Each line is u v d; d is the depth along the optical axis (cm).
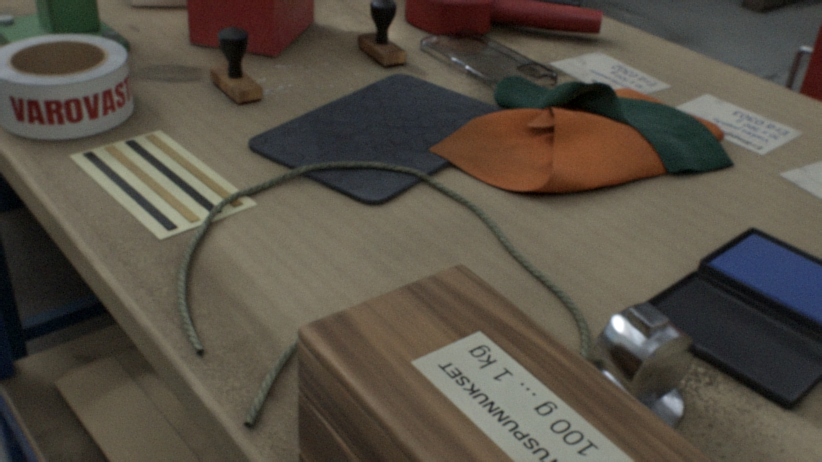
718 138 78.5
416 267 61.3
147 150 72.9
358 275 60.1
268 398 49.8
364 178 70.3
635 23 364.3
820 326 55.9
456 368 39.3
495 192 70.6
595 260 63.3
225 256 61.1
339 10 104.2
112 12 99.5
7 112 73.3
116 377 139.1
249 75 87.0
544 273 61.6
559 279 61.1
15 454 148.3
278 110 80.8
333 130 77.0
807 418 50.9
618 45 99.7
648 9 380.3
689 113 85.2
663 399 50.7
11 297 150.0
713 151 76.5
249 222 64.9
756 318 58.1
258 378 51.2
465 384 38.5
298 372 42.6
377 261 61.7
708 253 64.9
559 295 58.9
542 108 82.0
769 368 54.0
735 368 53.0
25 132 73.5
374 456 38.3
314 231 64.4
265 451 46.5
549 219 67.6
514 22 100.3
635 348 47.4
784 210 70.8
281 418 48.6
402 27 100.6
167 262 60.2
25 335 155.9
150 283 58.1
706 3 391.7
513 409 37.4
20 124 73.2
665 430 36.9
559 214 68.3
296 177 70.8
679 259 64.0
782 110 87.2
